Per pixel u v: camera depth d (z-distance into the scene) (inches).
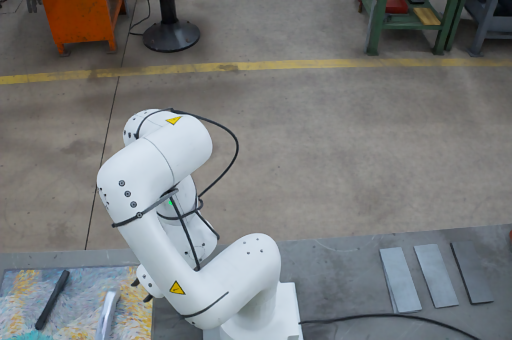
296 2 141.45
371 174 94.16
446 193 90.96
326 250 40.20
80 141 99.67
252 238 27.15
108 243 82.38
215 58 120.53
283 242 40.72
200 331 35.15
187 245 32.06
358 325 35.55
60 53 121.03
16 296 36.55
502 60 123.34
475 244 40.57
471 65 121.06
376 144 99.97
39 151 97.56
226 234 84.13
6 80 114.59
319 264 39.26
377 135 101.86
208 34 128.37
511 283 37.84
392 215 87.26
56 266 38.65
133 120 27.62
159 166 23.98
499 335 34.72
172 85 112.81
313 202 89.22
